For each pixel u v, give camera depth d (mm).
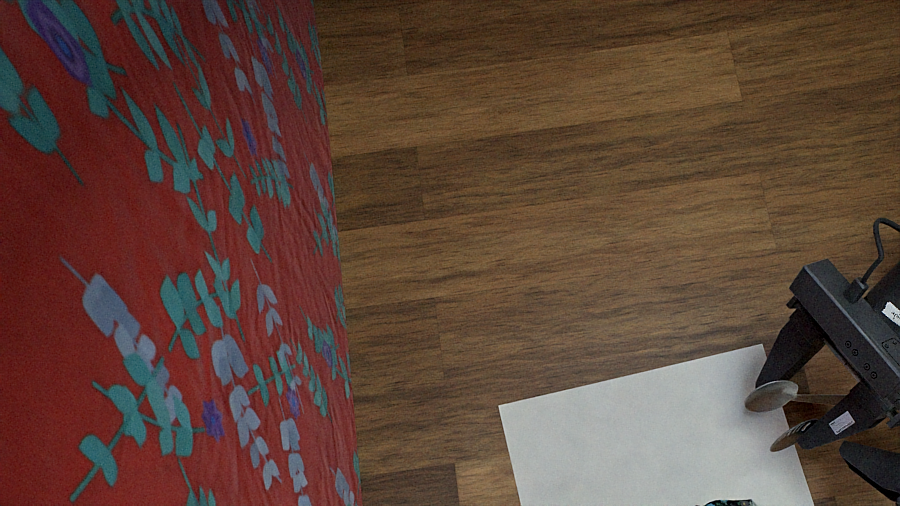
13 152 330
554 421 770
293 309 633
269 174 627
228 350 490
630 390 778
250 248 557
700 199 830
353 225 826
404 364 787
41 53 368
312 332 676
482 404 776
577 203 830
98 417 341
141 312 391
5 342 297
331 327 740
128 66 435
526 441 765
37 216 331
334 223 816
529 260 814
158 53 474
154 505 375
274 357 571
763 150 844
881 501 747
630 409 773
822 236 818
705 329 793
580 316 798
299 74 773
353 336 795
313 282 703
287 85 724
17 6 366
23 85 350
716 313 798
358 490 745
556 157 844
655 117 855
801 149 843
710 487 752
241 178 562
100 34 419
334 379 722
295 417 597
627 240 819
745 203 828
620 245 818
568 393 777
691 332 793
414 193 835
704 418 770
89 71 398
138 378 378
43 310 320
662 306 800
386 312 801
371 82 869
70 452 319
